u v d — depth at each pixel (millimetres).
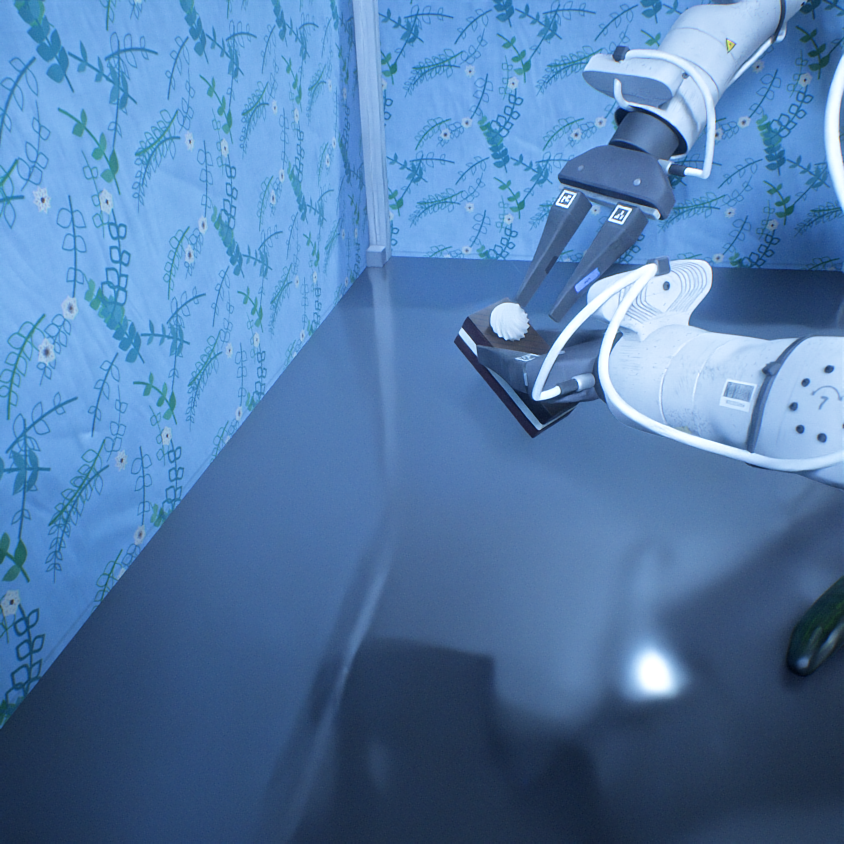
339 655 657
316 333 1279
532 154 1466
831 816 517
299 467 919
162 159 772
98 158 669
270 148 1042
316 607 709
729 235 1471
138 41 715
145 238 753
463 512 830
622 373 465
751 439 363
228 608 712
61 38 610
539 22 1342
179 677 641
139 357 759
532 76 1391
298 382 1120
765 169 1395
